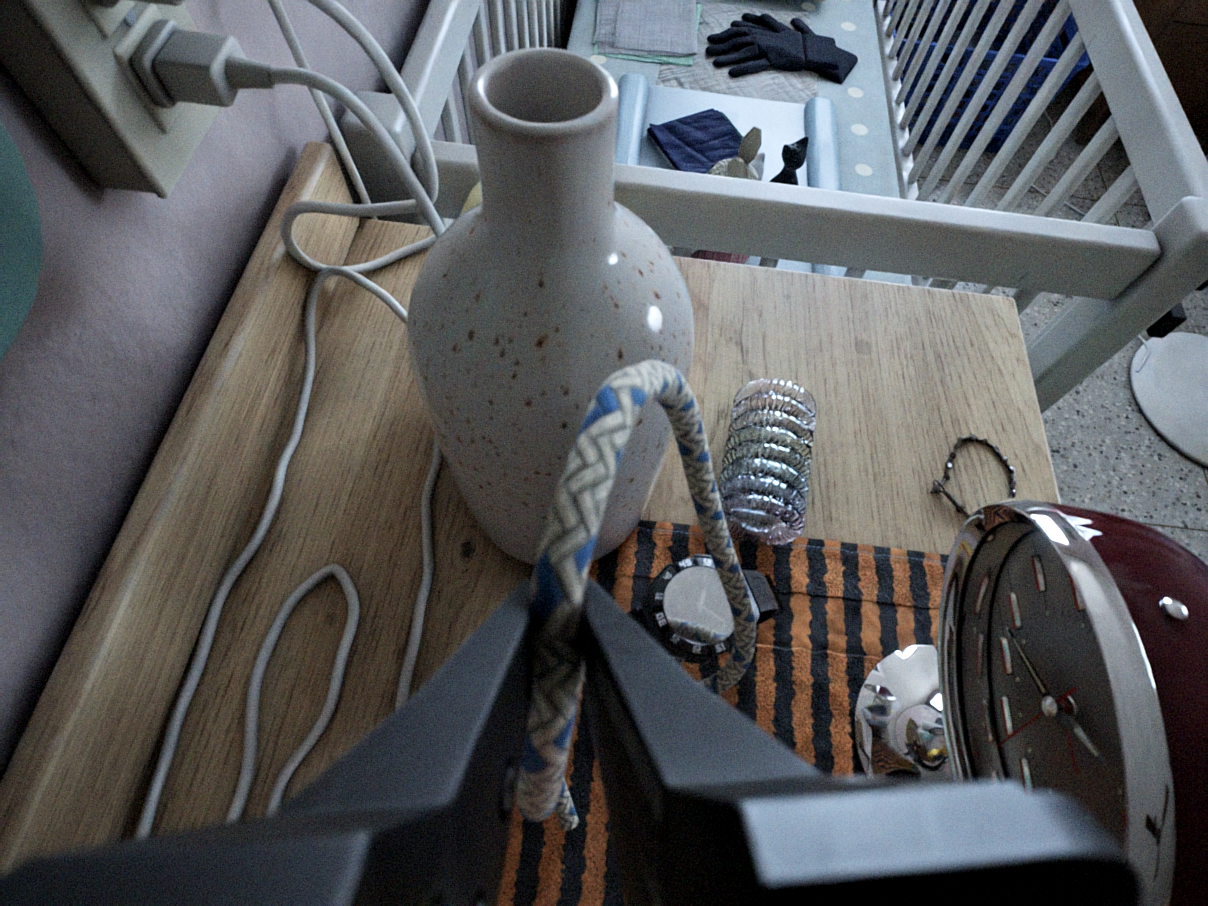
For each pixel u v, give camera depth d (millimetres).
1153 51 656
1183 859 183
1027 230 522
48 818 263
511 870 311
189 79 259
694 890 61
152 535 307
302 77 265
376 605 367
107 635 286
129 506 326
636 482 304
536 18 1023
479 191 368
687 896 63
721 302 484
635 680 87
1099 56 708
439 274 240
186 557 332
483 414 243
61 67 234
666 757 72
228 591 361
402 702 340
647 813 75
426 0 647
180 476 322
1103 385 1591
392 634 360
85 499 298
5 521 259
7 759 272
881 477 427
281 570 372
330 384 429
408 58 565
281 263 389
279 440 408
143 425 329
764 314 482
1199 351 1617
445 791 67
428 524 385
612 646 96
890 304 495
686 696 84
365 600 368
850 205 520
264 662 345
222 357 352
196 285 357
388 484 400
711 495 219
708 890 57
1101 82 701
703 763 71
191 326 357
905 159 1245
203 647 345
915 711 349
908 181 1211
